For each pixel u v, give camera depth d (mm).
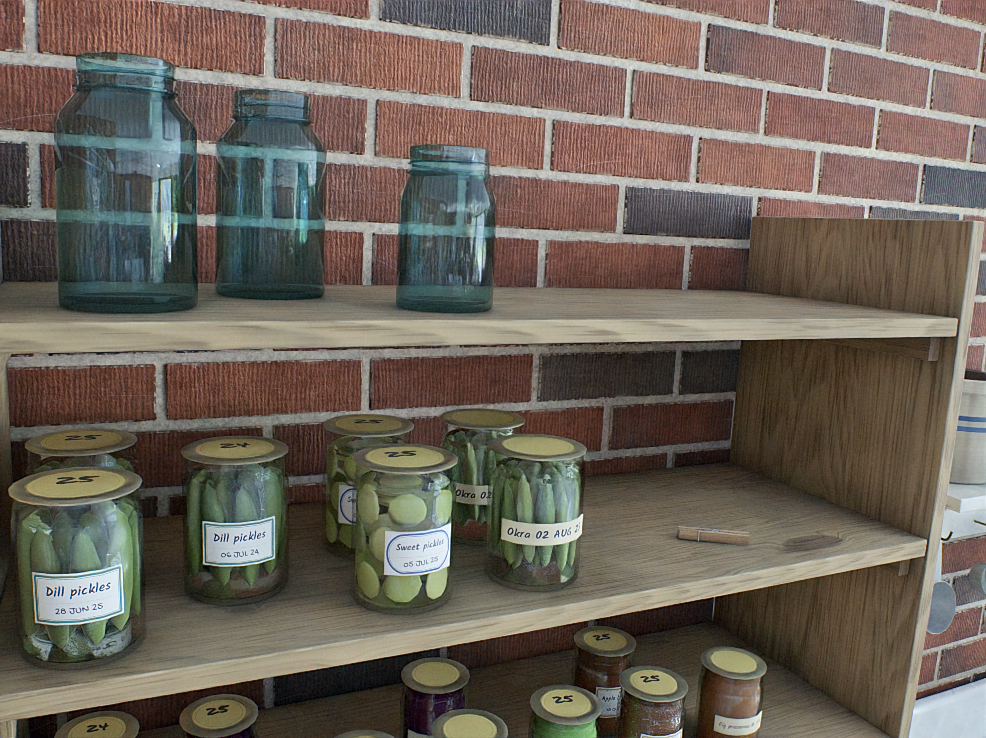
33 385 802
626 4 1008
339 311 640
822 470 1034
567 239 1026
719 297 988
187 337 541
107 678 558
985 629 1547
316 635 634
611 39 1003
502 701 991
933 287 888
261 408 900
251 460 658
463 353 995
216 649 605
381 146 907
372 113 900
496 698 997
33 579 550
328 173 888
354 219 909
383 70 894
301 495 936
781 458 1097
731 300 949
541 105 980
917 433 911
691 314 753
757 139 1126
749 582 795
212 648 606
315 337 577
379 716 948
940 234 878
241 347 557
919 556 901
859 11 1161
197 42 812
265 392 899
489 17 934
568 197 1015
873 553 866
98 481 588
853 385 988
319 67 865
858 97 1191
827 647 1033
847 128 1188
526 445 745
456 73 929
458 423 815
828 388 1022
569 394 1063
